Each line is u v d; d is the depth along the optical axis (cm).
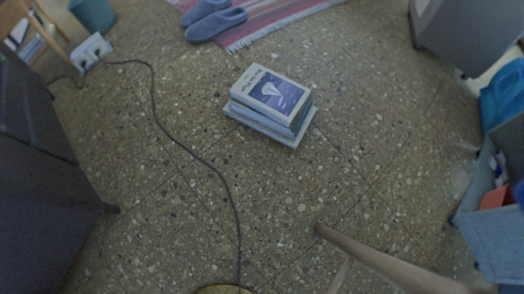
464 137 59.9
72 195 31.3
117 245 48.4
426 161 56.9
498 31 36.7
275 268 47.6
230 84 67.1
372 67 70.4
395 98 65.5
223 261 48.3
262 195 54.6
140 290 43.8
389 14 85.6
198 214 52.7
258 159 58.1
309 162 57.7
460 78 71.6
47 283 26.0
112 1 97.0
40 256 23.2
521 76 34.9
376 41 76.2
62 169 34.3
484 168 44.7
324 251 48.9
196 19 74.3
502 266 24.2
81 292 40.5
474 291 6.8
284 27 77.5
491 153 46.5
